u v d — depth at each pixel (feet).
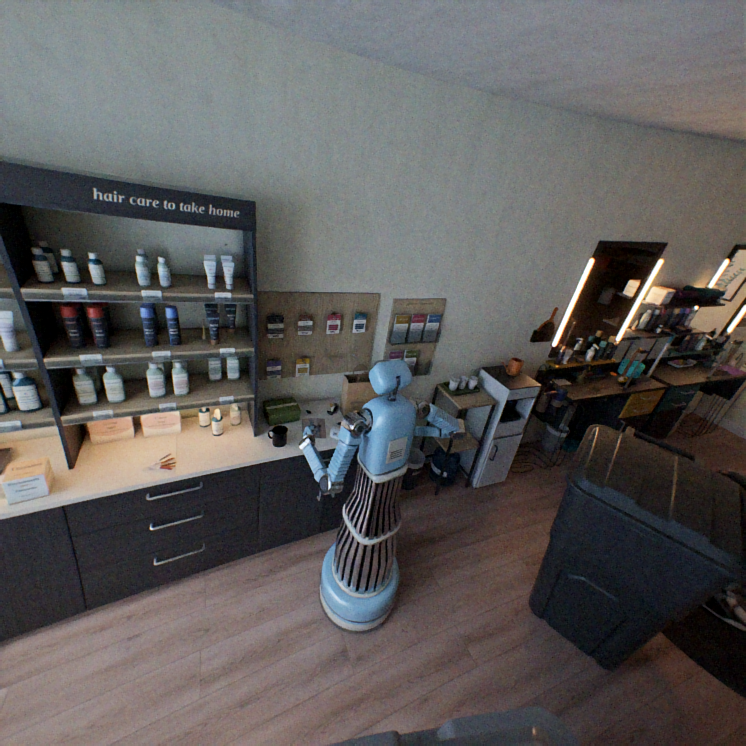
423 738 3.513
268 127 5.922
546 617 8.066
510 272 9.286
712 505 6.116
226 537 7.520
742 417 15.907
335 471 5.714
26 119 5.025
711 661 8.172
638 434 7.610
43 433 6.749
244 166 6.021
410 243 7.785
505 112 7.338
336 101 6.125
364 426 5.615
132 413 6.205
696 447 14.781
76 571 6.519
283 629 7.267
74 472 6.233
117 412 6.108
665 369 13.652
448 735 3.436
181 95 5.408
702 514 5.867
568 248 9.680
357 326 8.006
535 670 7.392
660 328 11.997
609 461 6.638
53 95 5.013
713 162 10.224
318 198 6.652
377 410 5.671
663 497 6.109
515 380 9.827
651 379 12.741
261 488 7.287
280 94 5.808
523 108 7.451
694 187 10.402
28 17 4.713
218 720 6.221
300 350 7.874
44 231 5.506
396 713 6.541
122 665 6.659
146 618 7.216
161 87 5.306
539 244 9.230
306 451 6.377
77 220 5.568
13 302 5.754
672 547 5.730
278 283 7.066
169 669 6.655
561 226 9.236
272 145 6.041
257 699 6.452
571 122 8.018
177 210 5.083
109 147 5.378
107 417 6.076
